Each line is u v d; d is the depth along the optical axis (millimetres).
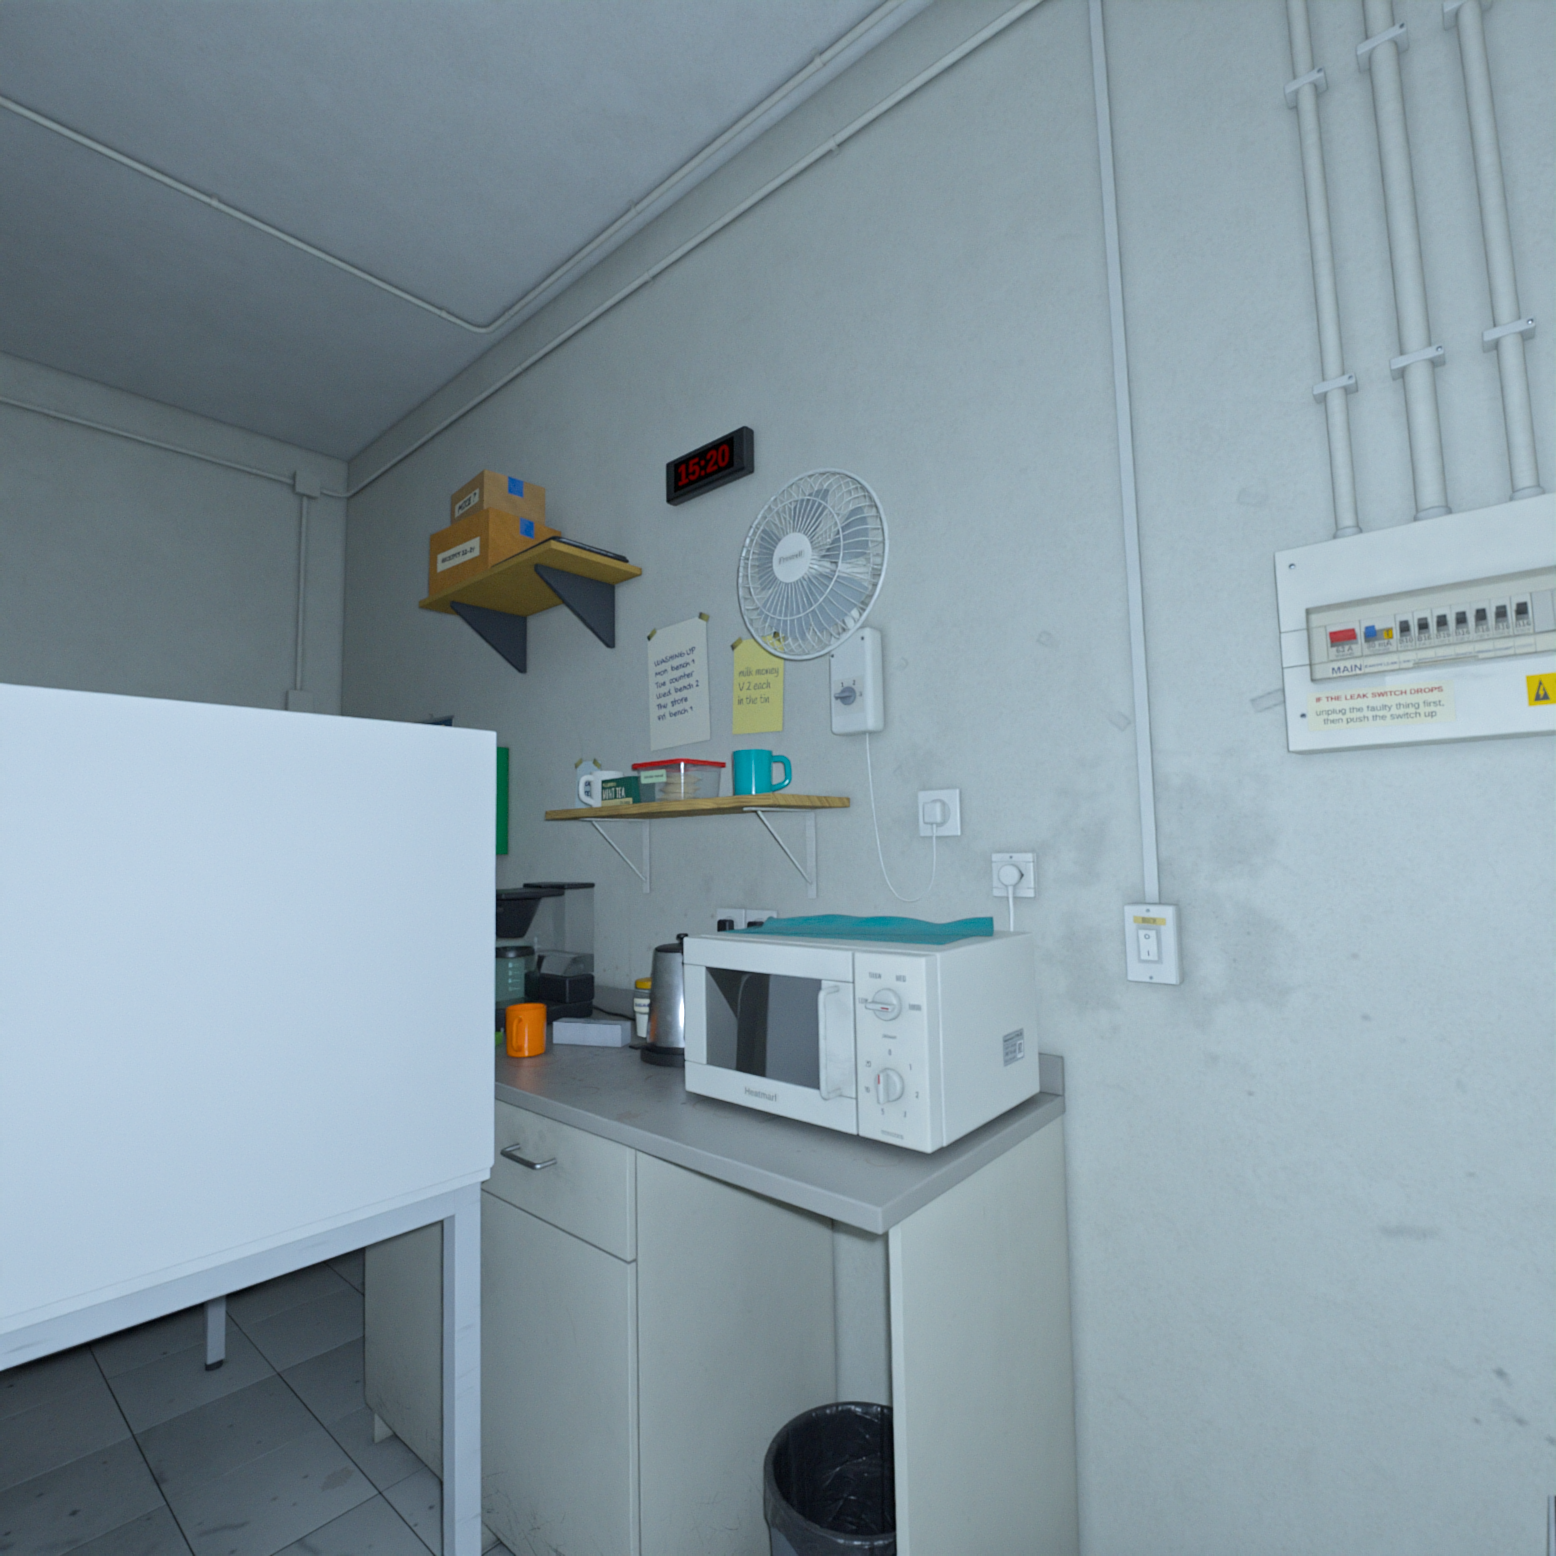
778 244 1816
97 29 1574
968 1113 1099
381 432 3164
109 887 904
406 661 2938
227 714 1001
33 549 2615
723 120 1830
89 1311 875
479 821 1235
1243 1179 1134
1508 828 968
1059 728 1341
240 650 3052
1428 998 1011
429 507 2879
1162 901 1224
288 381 2803
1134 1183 1229
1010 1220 1142
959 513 1483
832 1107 1125
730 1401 1352
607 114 1807
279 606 3164
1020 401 1414
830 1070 1130
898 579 1563
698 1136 1146
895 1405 930
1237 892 1158
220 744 993
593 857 2151
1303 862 1107
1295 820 1115
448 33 1613
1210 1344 1150
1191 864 1200
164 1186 920
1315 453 1119
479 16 1581
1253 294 1178
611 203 2063
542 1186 1373
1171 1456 1174
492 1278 1462
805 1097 1157
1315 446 1119
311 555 3265
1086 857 1302
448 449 2807
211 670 2976
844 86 1711
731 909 1797
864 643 1544
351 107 1770
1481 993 977
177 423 2942
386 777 1138
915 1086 1041
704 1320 1322
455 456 2770
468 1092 1192
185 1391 1959
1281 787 1128
